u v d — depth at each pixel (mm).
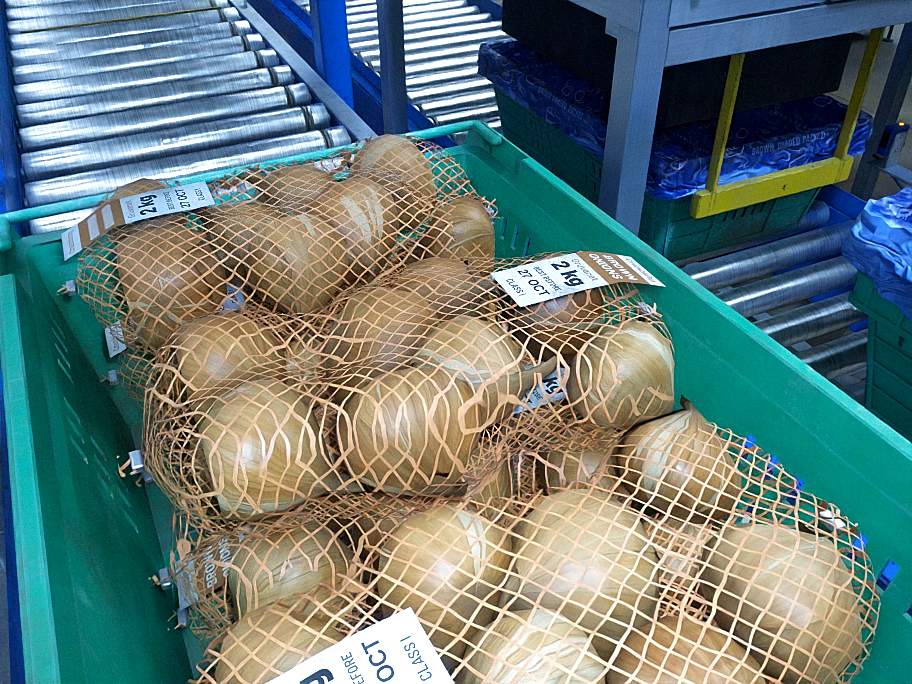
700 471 353
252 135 1239
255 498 376
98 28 1618
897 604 404
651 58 892
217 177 639
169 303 487
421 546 309
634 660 281
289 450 374
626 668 280
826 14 965
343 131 1204
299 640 281
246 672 274
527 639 277
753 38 938
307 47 2432
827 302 1225
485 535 320
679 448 358
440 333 419
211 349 416
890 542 403
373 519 428
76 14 1684
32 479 380
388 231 553
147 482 587
